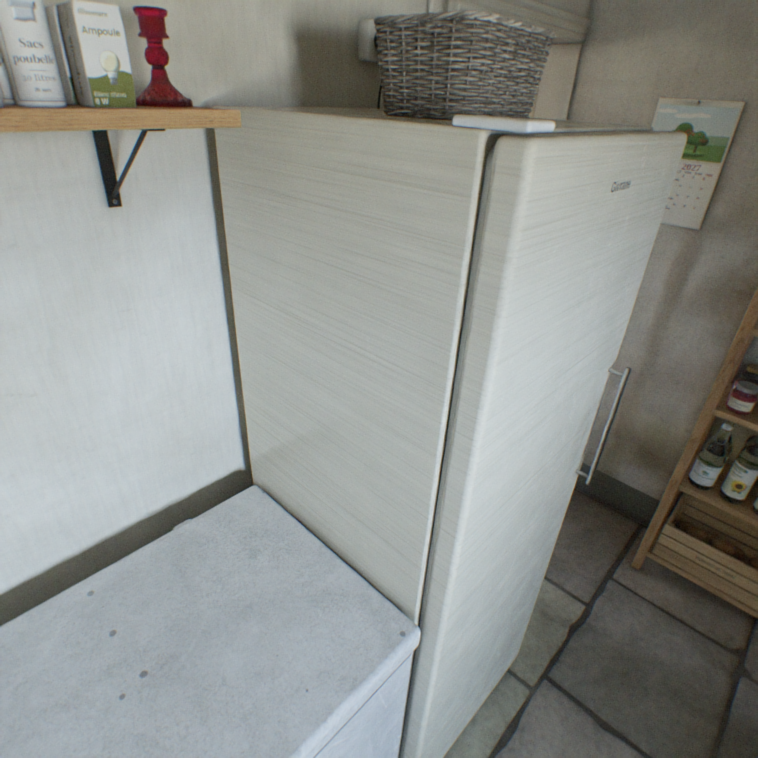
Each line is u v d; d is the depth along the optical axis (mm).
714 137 1664
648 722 1583
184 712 798
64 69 647
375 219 696
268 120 786
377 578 1037
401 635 931
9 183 769
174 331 1077
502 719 1578
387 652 901
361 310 783
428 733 1175
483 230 584
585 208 665
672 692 1669
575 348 864
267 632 925
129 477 1133
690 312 1903
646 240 935
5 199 773
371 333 785
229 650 891
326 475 1040
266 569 1047
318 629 935
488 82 695
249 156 853
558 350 802
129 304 982
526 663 1741
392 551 960
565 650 1788
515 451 837
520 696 1641
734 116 1608
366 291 760
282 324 961
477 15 621
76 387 967
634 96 1790
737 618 1924
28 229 811
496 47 676
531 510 1071
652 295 1979
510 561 1109
